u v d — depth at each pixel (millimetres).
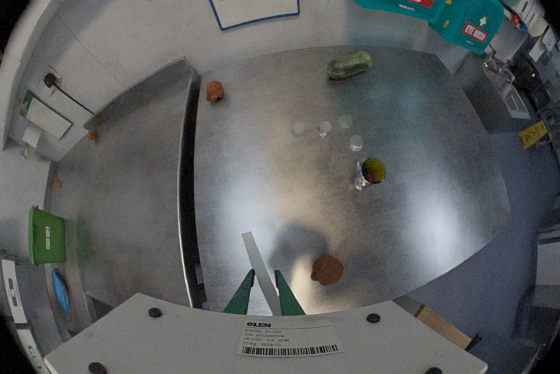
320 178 338
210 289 299
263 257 309
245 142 375
